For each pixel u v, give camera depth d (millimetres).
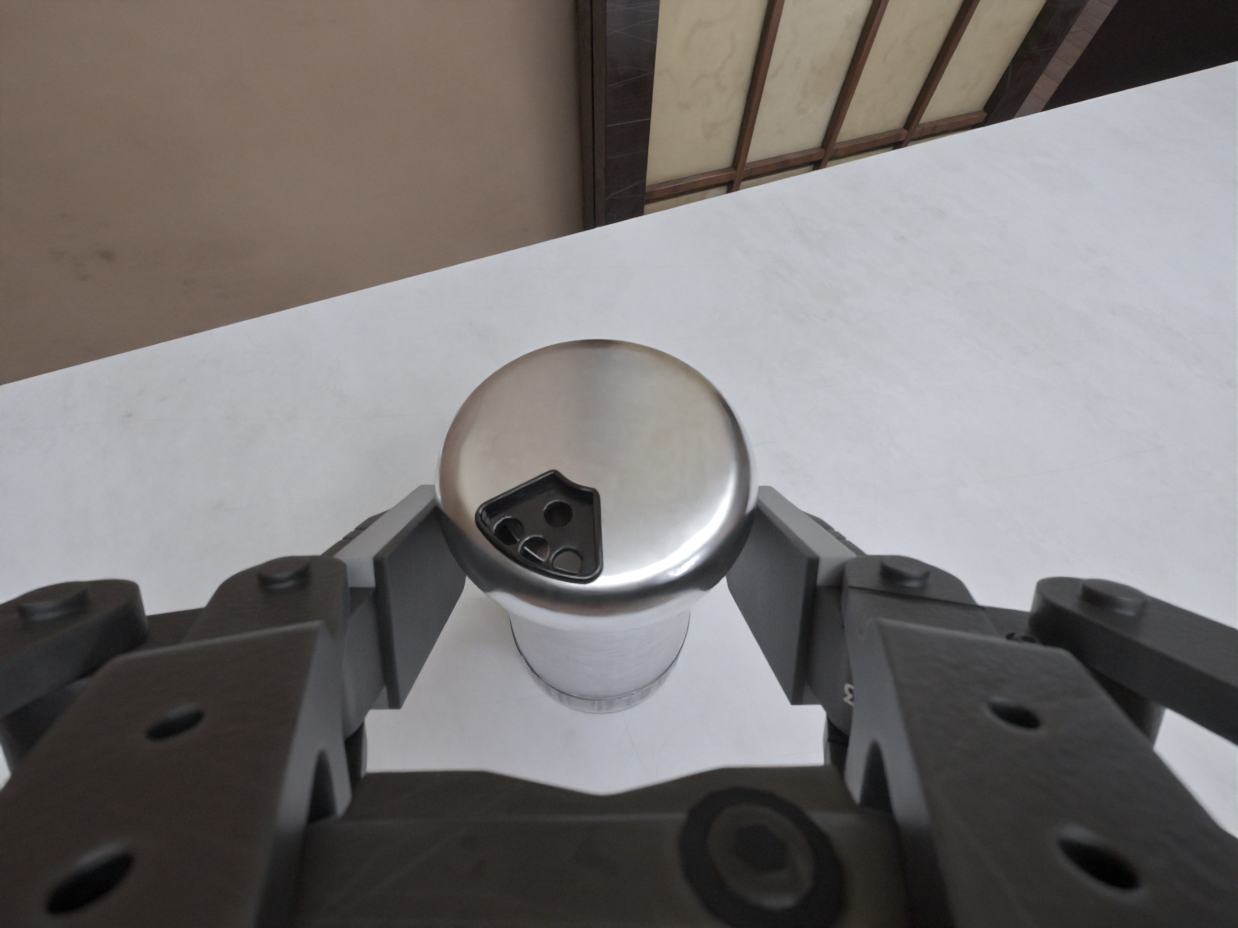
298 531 206
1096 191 326
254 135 354
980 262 291
